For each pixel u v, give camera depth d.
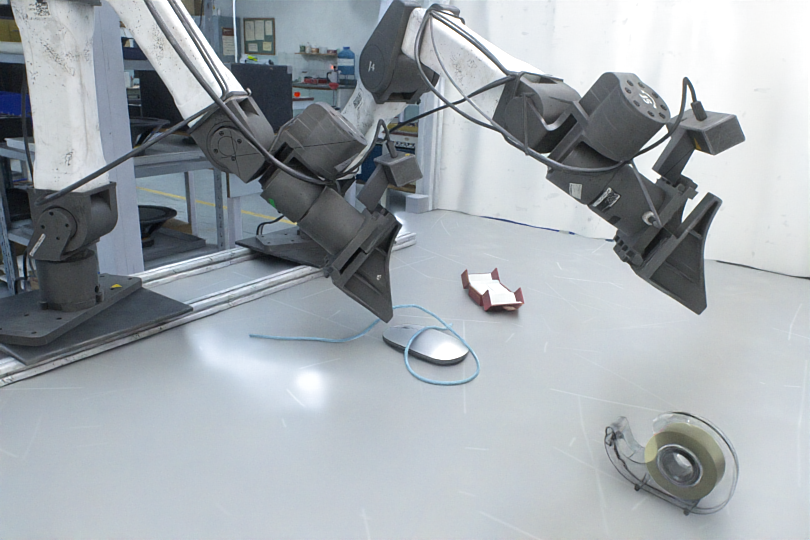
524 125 0.614
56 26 0.618
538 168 1.319
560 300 0.923
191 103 0.629
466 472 0.522
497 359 0.727
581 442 0.572
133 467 0.509
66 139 0.658
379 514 0.469
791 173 1.057
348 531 0.451
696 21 1.092
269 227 4.647
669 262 0.611
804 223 1.059
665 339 0.803
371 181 0.683
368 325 0.806
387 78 0.784
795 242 1.073
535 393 0.655
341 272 0.691
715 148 0.550
